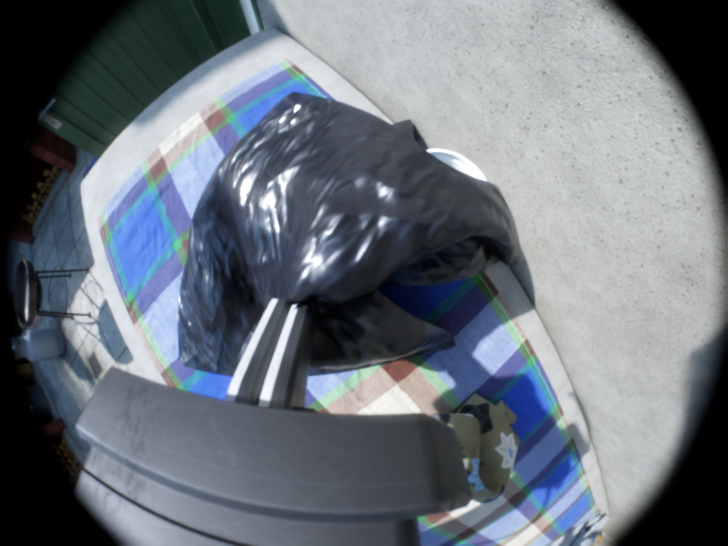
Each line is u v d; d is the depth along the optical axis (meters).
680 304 0.072
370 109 0.250
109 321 1.121
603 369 0.180
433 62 0.147
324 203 0.100
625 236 0.103
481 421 0.219
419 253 0.103
